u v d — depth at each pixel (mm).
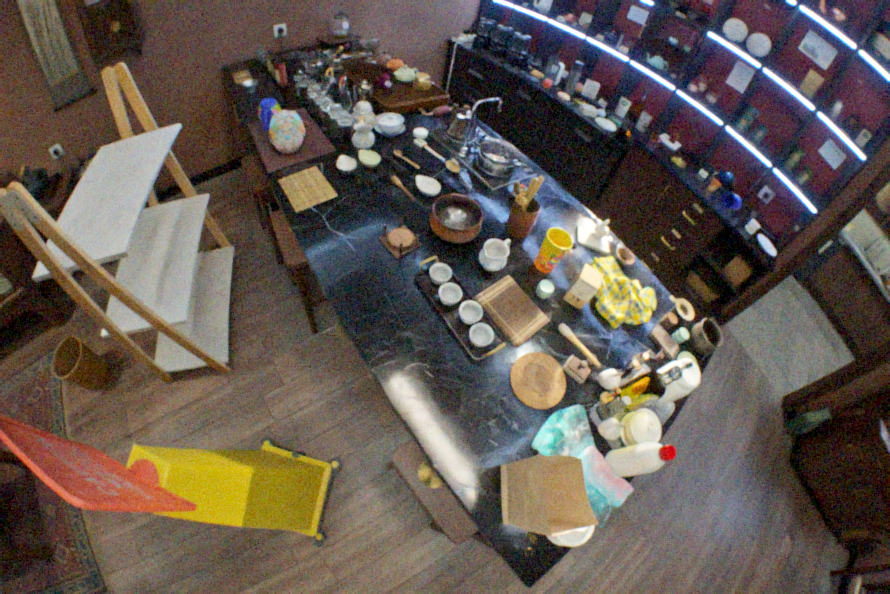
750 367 1934
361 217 999
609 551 1197
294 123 1050
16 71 651
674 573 1115
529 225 1002
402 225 1004
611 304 947
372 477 1302
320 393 1475
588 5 1845
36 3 513
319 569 1031
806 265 2612
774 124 1261
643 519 1293
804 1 682
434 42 2443
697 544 1202
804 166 1200
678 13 1245
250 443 1275
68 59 870
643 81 1861
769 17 960
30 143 963
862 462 926
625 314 888
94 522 827
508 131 2496
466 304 835
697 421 1640
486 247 949
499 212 1105
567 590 1084
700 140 1730
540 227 1096
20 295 955
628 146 1778
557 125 2095
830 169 1061
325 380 1515
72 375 987
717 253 1714
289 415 1389
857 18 531
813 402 1506
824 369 2068
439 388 742
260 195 1444
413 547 1153
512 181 1203
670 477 1430
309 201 1005
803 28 831
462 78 2603
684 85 1521
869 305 1966
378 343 781
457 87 2710
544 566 538
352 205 1023
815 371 2030
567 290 943
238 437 1277
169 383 1327
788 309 2443
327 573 1028
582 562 1164
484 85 2448
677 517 1297
